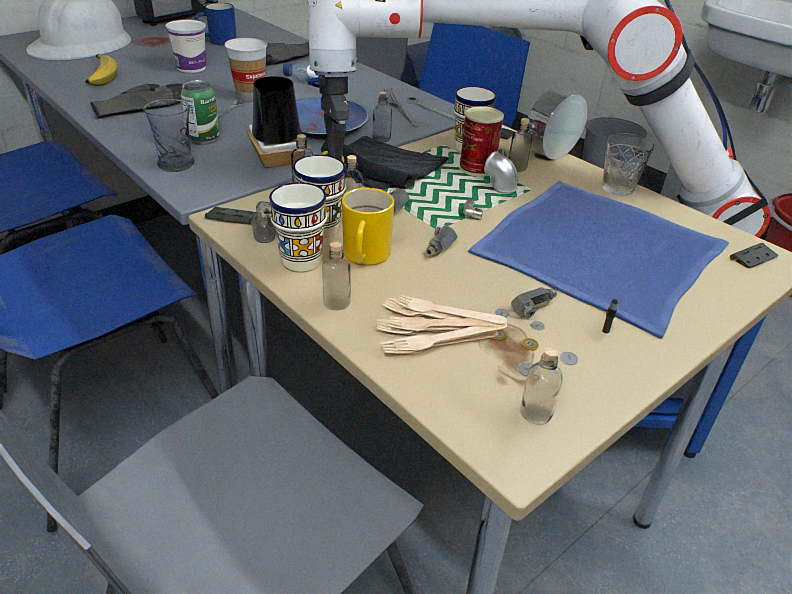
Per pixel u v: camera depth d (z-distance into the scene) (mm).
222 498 1026
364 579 1395
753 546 1496
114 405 1754
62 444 1645
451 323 903
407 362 864
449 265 1046
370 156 1322
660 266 1060
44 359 1881
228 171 1270
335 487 1038
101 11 1764
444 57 2011
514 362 872
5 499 1514
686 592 1401
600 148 2656
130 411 1740
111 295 1406
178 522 996
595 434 779
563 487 1603
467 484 1599
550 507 1556
